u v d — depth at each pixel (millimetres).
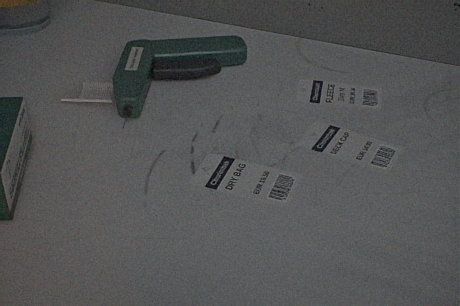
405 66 682
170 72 634
